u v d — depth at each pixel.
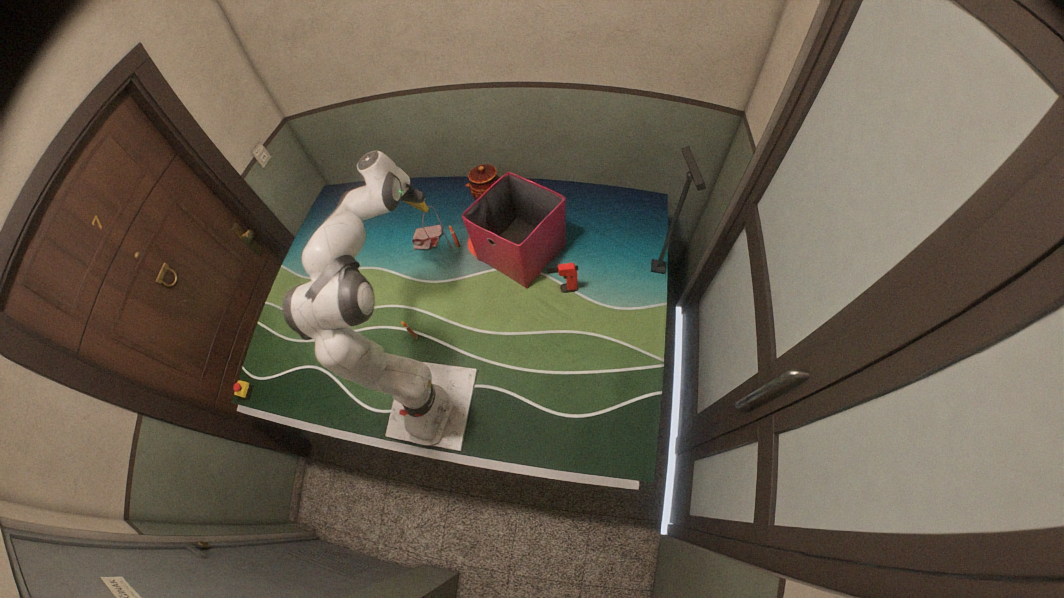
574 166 1.657
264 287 1.600
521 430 1.284
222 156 0.984
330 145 1.513
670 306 2.319
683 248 2.144
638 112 1.295
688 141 1.392
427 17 0.890
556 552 1.917
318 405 1.313
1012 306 0.248
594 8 0.860
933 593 0.319
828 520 0.677
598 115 1.343
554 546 1.926
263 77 0.987
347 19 0.829
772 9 0.696
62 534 0.336
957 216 0.334
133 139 0.526
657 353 1.358
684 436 1.897
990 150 0.231
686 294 2.172
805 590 0.622
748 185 1.250
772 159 1.033
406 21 0.895
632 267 1.464
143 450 0.854
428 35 0.972
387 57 1.051
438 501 1.994
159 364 0.980
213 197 1.085
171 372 1.054
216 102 0.818
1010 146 0.186
